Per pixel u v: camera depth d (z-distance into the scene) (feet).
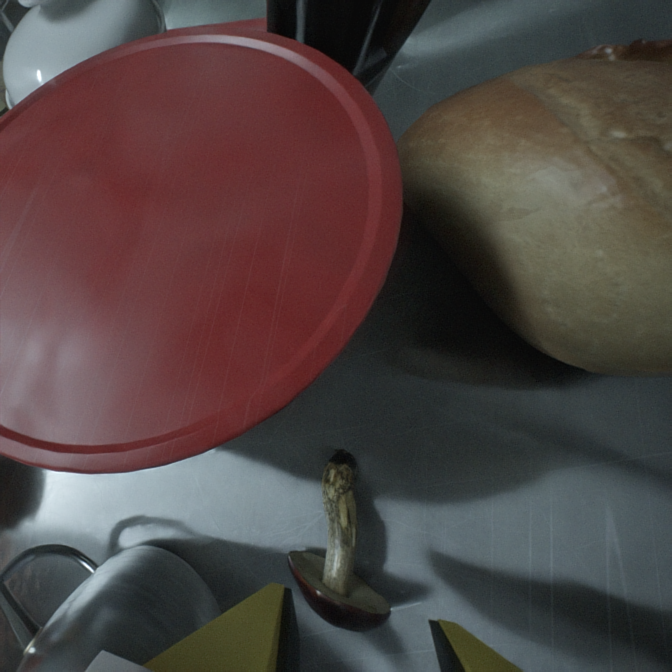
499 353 0.486
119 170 0.376
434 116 0.469
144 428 0.260
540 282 0.366
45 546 0.493
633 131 0.312
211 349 0.264
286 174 0.299
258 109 0.338
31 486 0.661
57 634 0.334
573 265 0.340
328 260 0.258
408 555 0.442
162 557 0.488
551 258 0.352
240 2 0.989
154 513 0.567
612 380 0.436
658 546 0.376
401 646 0.415
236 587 0.492
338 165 0.284
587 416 0.432
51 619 0.375
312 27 0.527
